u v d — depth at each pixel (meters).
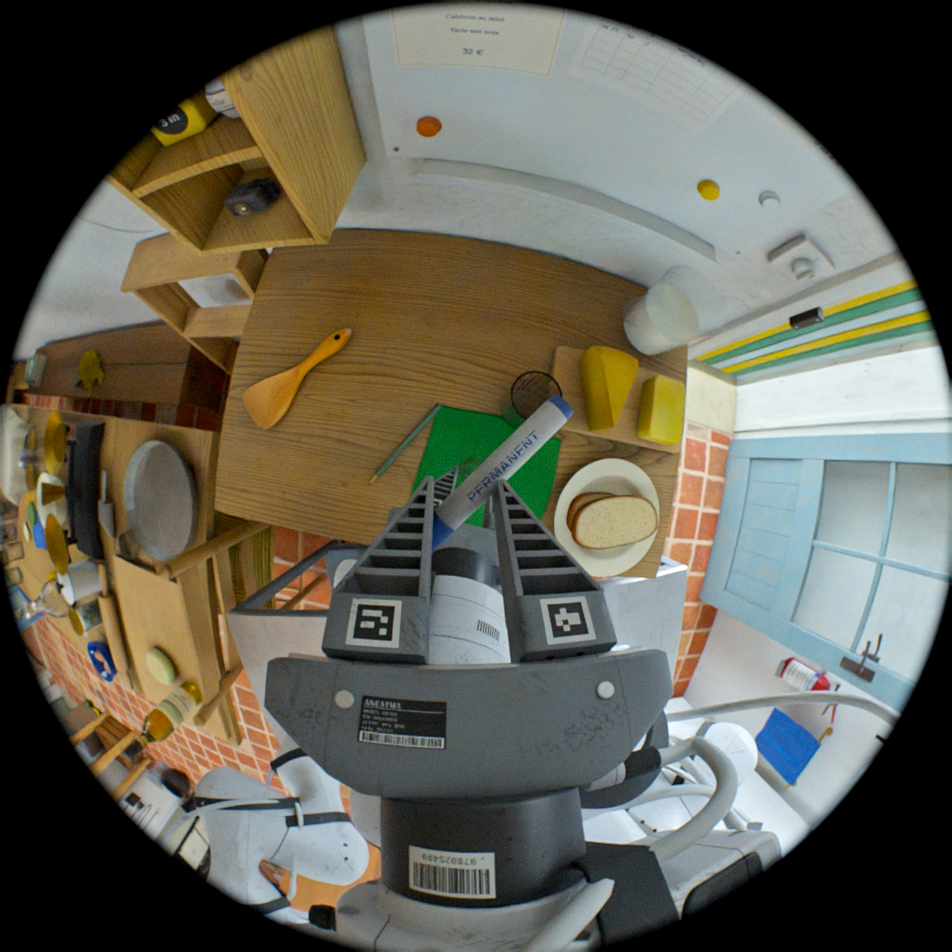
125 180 0.096
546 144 0.237
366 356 0.468
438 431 0.483
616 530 0.473
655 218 0.309
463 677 0.087
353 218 0.426
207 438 0.545
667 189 0.251
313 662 0.086
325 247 0.446
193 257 0.359
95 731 1.006
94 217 0.192
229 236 0.263
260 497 0.468
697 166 0.197
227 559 0.609
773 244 0.260
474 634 0.182
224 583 0.586
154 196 0.144
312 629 0.542
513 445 0.169
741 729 0.262
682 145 0.178
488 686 0.086
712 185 0.208
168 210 0.175
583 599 0.116
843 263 0.201
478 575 0.237
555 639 0.103
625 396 0.403
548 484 0.500
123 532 0.509
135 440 0.523
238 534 0.661
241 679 1.332
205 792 0.187
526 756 0.070
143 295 0.402
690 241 0.315
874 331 0.483
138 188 0.113
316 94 0.130
